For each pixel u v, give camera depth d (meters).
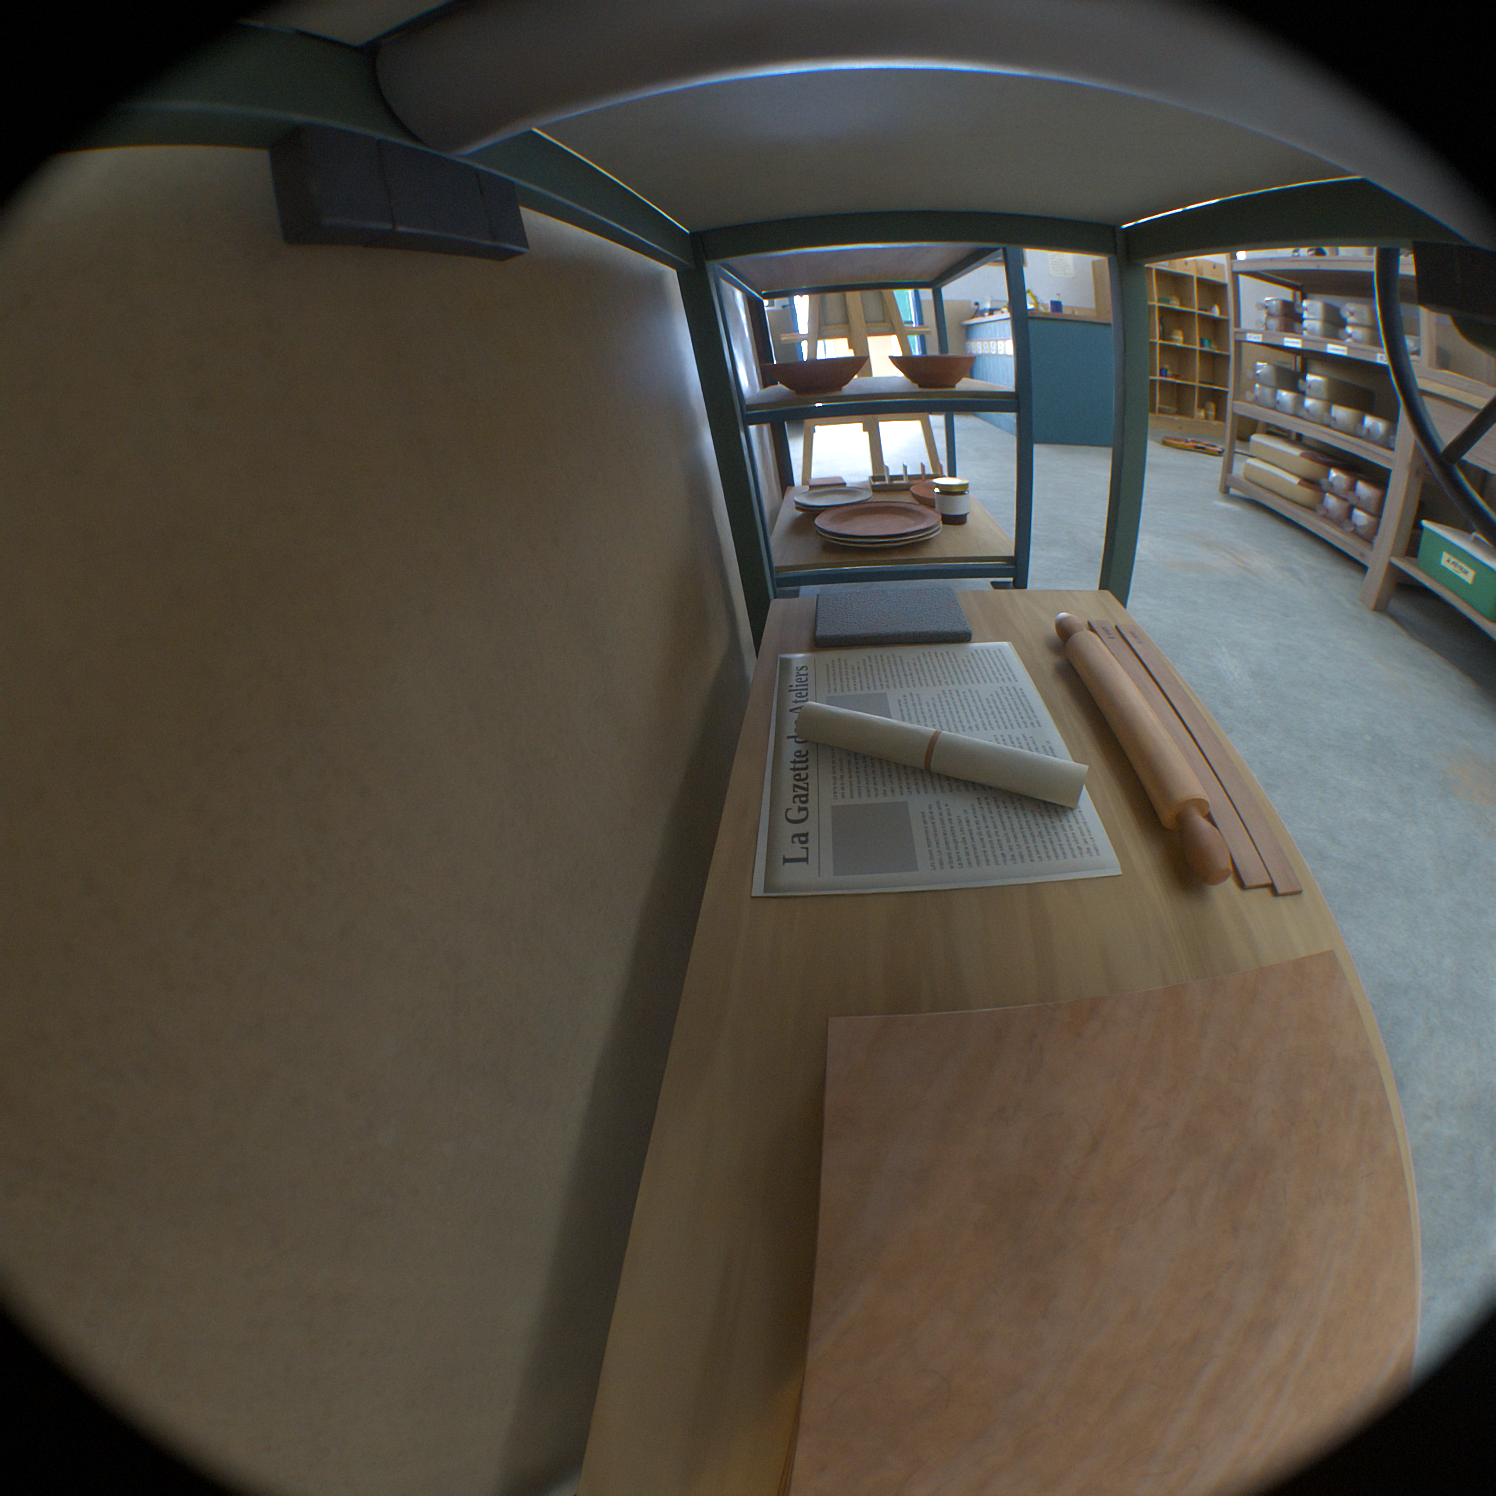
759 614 0.919
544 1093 0.321
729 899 0.461
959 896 0.427
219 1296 0.073
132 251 0.055
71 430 0.071
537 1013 0.331
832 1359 0.159
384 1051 0.203
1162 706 0.552
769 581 0.897
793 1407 0.156
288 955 0.166
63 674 0.088
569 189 0.233
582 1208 0.332
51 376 0.055
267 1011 0.151
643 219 0.363
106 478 0.089
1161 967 0.339
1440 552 0.748
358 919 0.205
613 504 0.478
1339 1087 0.190
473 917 0.284
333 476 0.187
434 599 0.262
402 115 0.086
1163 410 3.546
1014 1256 0.187
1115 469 0.677
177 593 0.126
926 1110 0.265
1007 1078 0.269
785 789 0.549
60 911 0.083
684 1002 0.392
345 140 0.078
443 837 0.267
